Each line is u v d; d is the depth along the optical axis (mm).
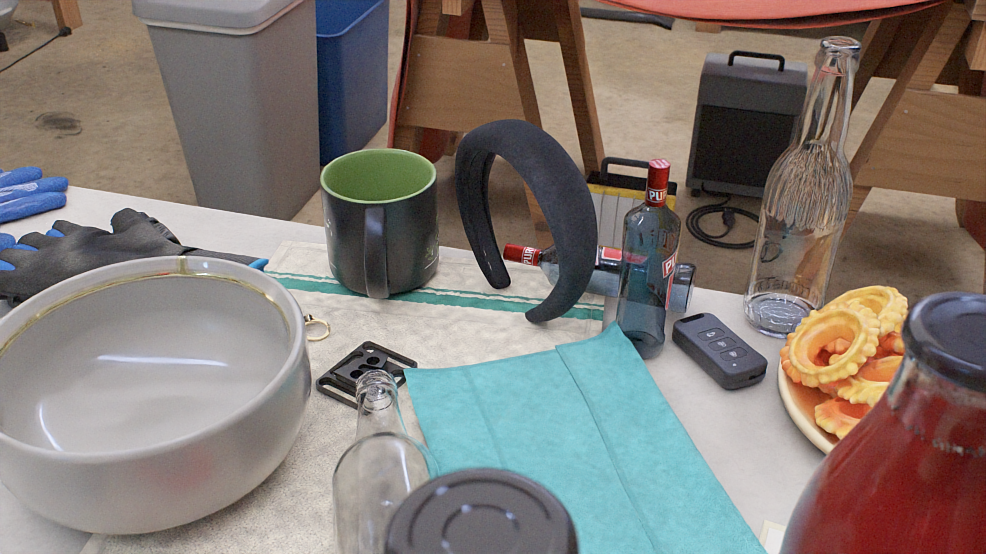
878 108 2888
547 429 628
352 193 782
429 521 233
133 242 754
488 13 1826
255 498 578
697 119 2303
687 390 672
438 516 235
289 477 592
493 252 764
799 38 3392
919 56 1674
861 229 2290
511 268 793
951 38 1621
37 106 2834
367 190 788
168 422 613
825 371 621
